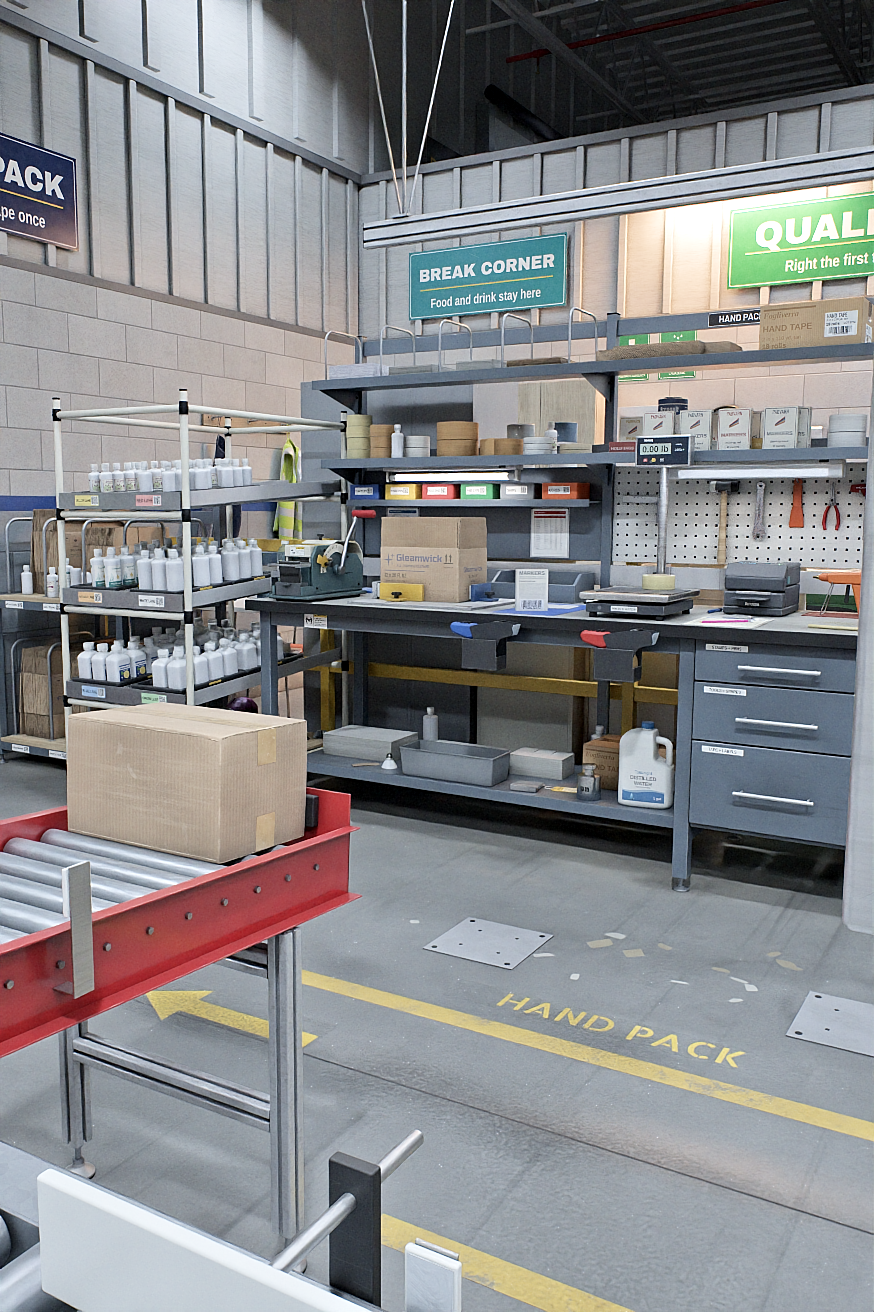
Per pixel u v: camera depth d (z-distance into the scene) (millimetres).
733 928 3274
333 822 1903
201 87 6377
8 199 5332
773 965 3009
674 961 3033
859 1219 1932
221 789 1709
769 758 3376
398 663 5100
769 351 3623
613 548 4328
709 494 4112
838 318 3567
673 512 4189
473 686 4947
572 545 4415
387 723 5168
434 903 3471
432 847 4045
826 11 8370
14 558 5509
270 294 7084
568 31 10642
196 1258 621
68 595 4417
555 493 4275
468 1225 1911
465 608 3891
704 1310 1711
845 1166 2088
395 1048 2537
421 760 4200
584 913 3390
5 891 1596
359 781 5005
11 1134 2183
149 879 1661
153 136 6151
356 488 4745
